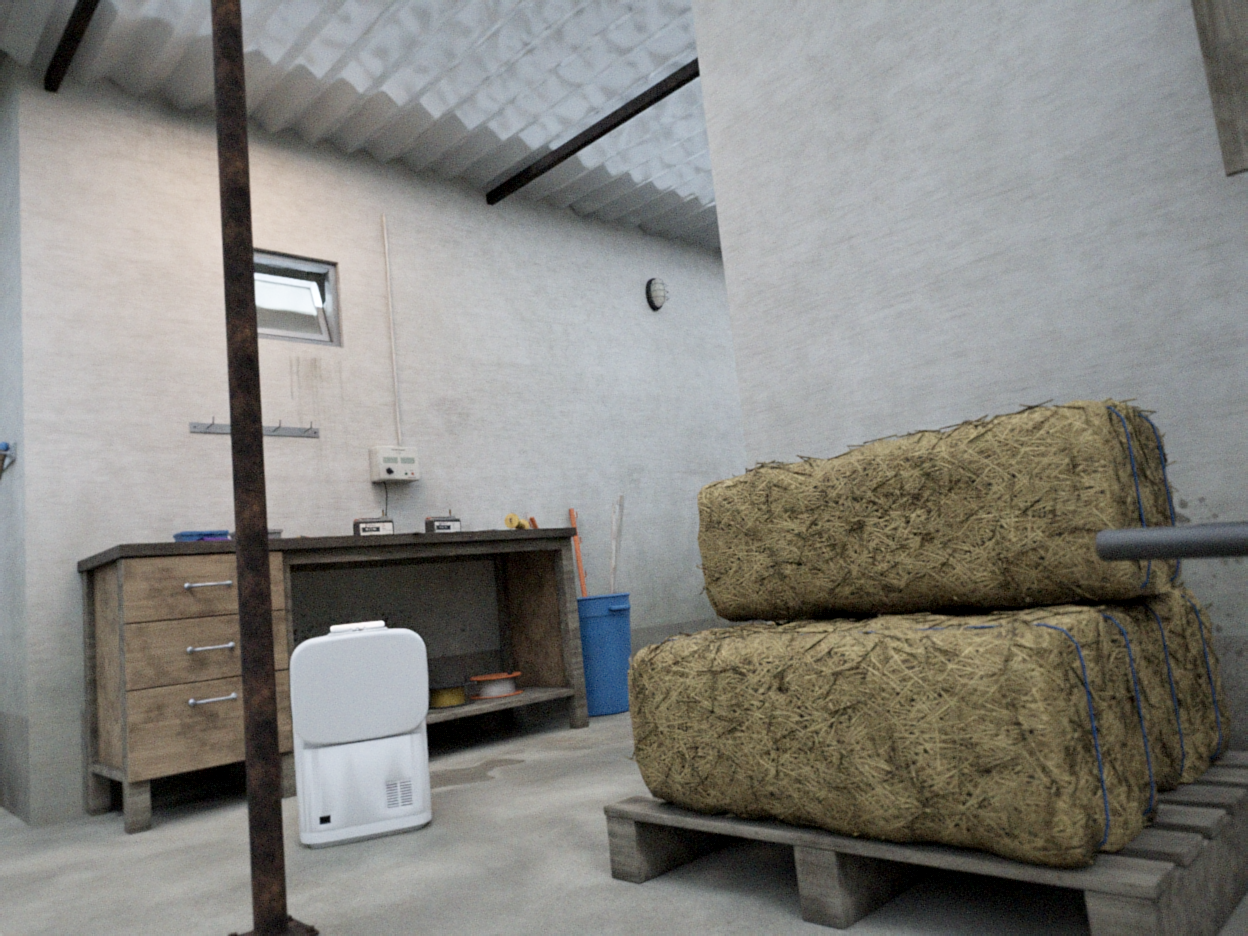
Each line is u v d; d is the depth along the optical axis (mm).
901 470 1597
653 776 1718
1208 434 1824
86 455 3213
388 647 2306
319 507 3765
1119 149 1955
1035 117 2090
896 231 2352
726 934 1439
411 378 4168
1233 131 1630
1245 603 1774
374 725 2304
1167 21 1889
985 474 1488
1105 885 1138
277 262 3878
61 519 3128
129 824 2640
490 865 1954
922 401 2292
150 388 3395
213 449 3514
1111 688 1324
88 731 3023
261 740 1657
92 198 3369
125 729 2681
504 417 4492
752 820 1576
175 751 2733
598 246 5144
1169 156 1883
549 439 4664
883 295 2378
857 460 1666
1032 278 2090
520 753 3348
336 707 2268
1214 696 1628
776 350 2638
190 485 3434
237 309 1763
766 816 1554
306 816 2252
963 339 2213
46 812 2961
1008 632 1237
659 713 1689
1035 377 2082
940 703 1278
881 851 1362
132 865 2277
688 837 1836
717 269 5851
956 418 2224
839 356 2477
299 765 2277
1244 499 1777
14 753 3154
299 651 2230
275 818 1650
